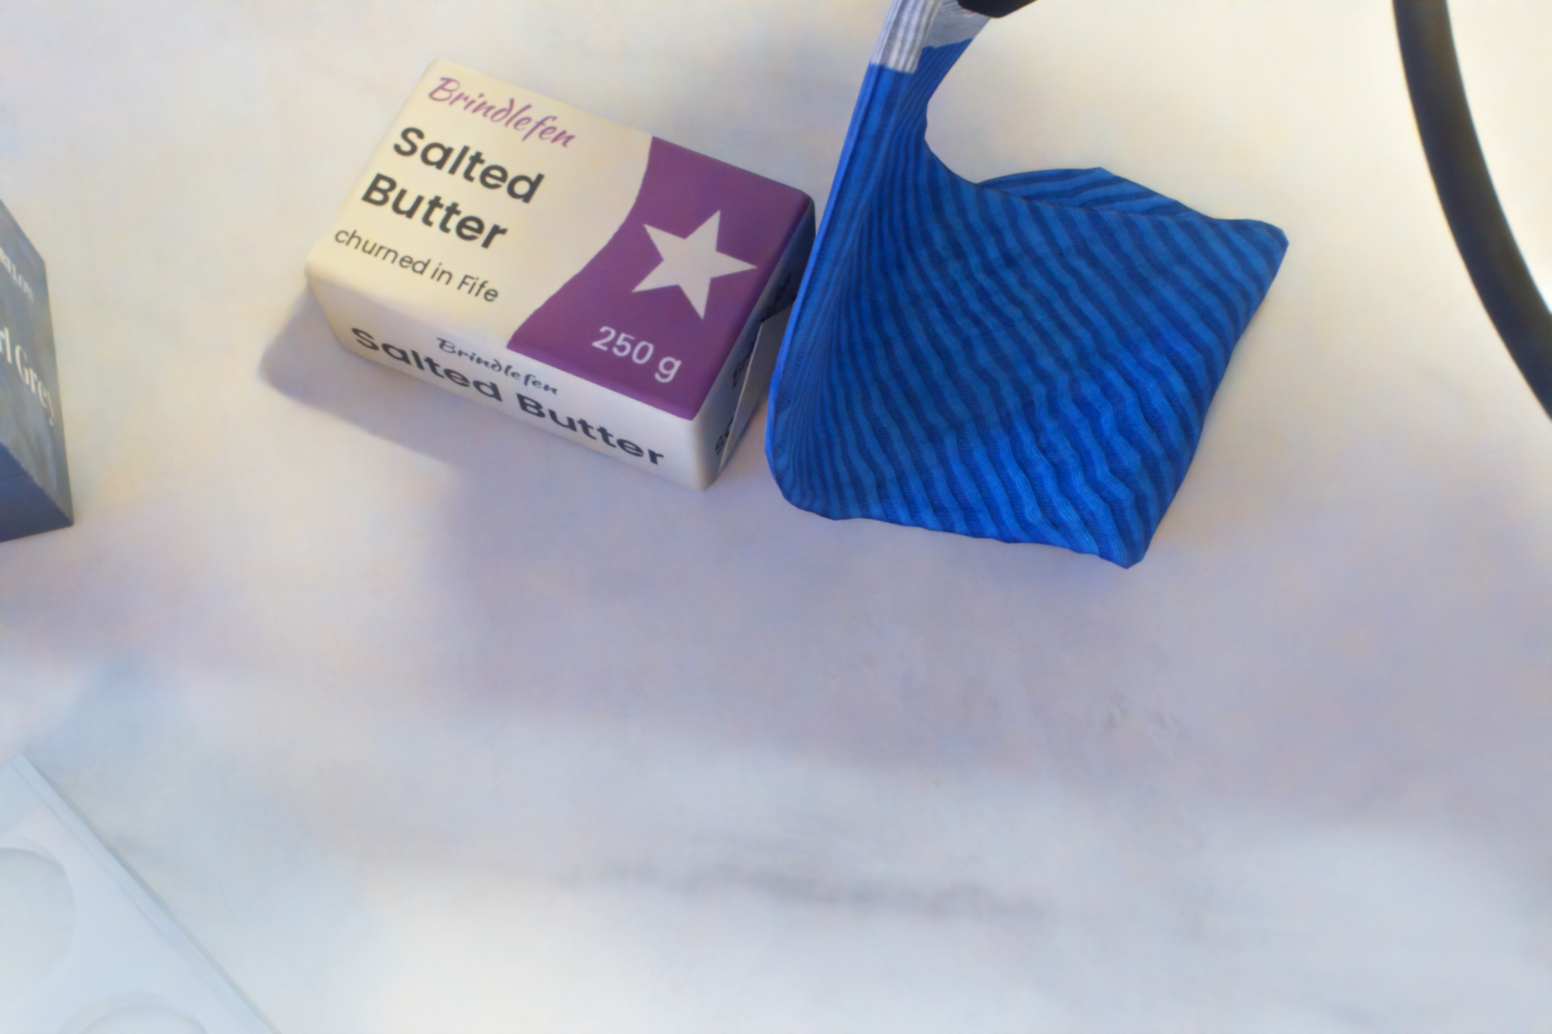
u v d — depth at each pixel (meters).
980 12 0.408
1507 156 0.517
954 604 0.478
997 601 0.477
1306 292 0.505
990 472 0.480
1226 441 0.490
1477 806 0.454
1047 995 0.442
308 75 0.544
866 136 0.410
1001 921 0.449
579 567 0.486
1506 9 0.534
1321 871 0.450
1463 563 0.476
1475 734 0.460
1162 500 0.472
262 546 0.492
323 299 0.484
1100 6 0.541
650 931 0.451
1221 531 0.482
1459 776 0.456
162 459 0.502
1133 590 0.477
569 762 0.467
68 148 0.539
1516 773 0.456
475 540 0.490
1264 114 0.525
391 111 0.538
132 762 0.472
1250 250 0.489
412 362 0.495
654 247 0.472
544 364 0.463
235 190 0.531
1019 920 0.449
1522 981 0.438
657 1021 0.444
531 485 0.495
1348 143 0.521
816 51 0.539
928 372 0.491
